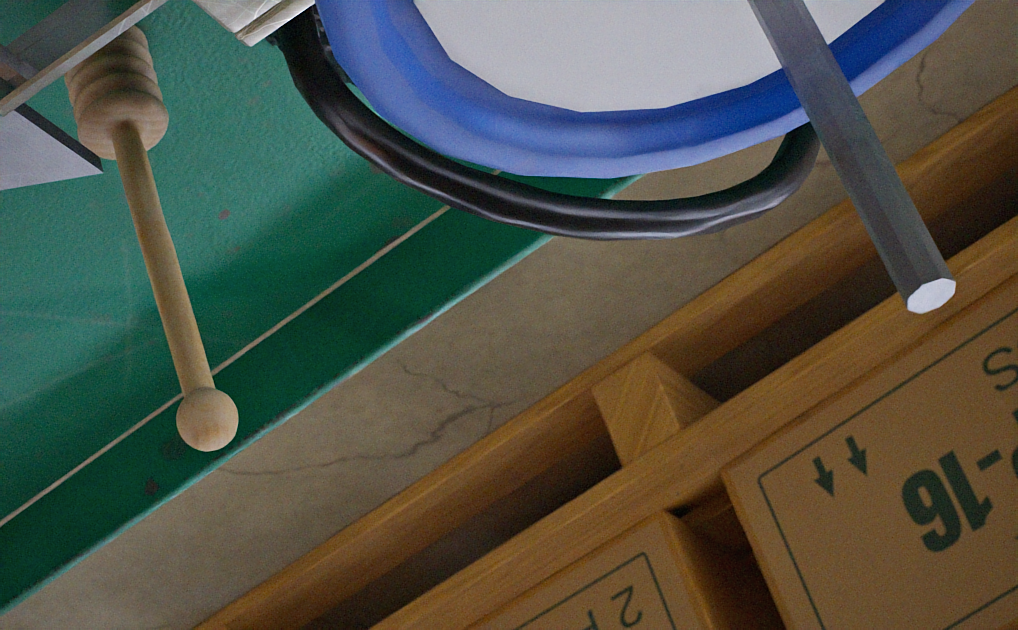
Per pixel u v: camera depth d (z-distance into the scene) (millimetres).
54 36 301
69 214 518
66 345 558
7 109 303
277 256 556
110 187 515
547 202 370
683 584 2056
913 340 1997
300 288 570
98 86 459
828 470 2002
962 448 1929
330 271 569
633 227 378
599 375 2112
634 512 2093
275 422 571
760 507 2032
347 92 367
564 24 232
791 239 2044
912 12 247
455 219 560
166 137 507
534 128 244
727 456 2062
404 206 556
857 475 1982
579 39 234
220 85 499
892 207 194
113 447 601
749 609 2162
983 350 1950
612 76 241
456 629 2174
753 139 254
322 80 367
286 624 2308
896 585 1921
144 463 592
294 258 559
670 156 252
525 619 2138
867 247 2071
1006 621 1847
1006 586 1858
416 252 564
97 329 557
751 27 242
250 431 574
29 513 611
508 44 231
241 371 584
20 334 549
